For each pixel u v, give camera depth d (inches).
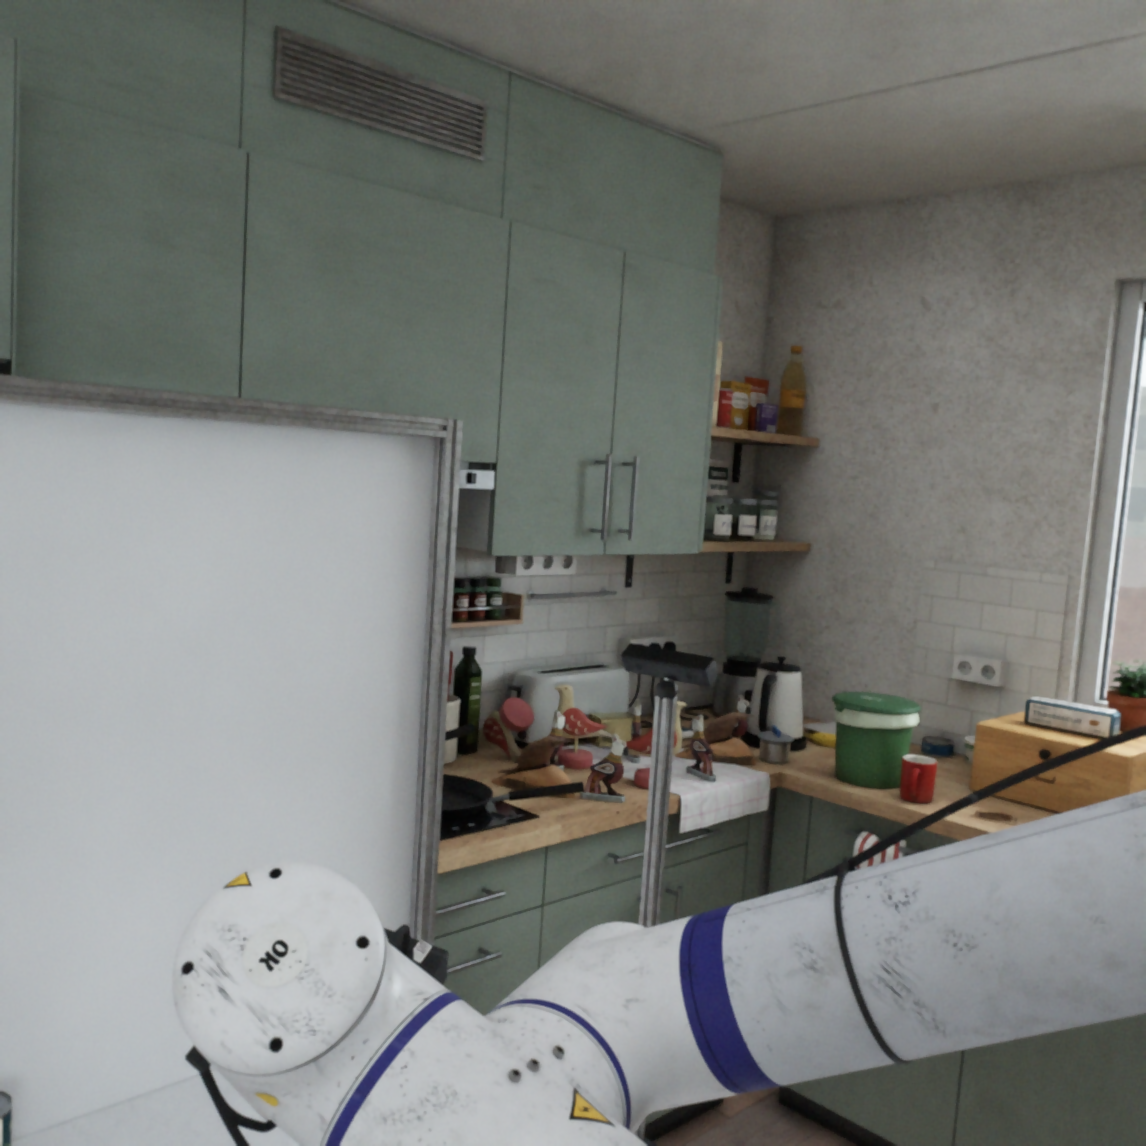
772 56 86.50
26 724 53.20
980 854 22.01
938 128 101.04
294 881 21.27
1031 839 21.64
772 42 83.74
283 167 77.89
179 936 60.04
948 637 123.10
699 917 25.18
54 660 53.76
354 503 64.56
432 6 81.19
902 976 21.59
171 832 59.02
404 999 21.46
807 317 135.68
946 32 79.85
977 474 120.69
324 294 81.26
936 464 124.07
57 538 53.20
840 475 132.88
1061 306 113.89
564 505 100.44
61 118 67.55
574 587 121.49
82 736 55.13
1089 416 112.15
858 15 77.95
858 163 113.61
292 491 61.67
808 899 23.56
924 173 115.64
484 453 93.34
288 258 78.96
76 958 56.23
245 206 76.58
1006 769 105.25
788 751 113.80
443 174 88.66
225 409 57.39
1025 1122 95.06
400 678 68.33
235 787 61.34
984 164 111.12
